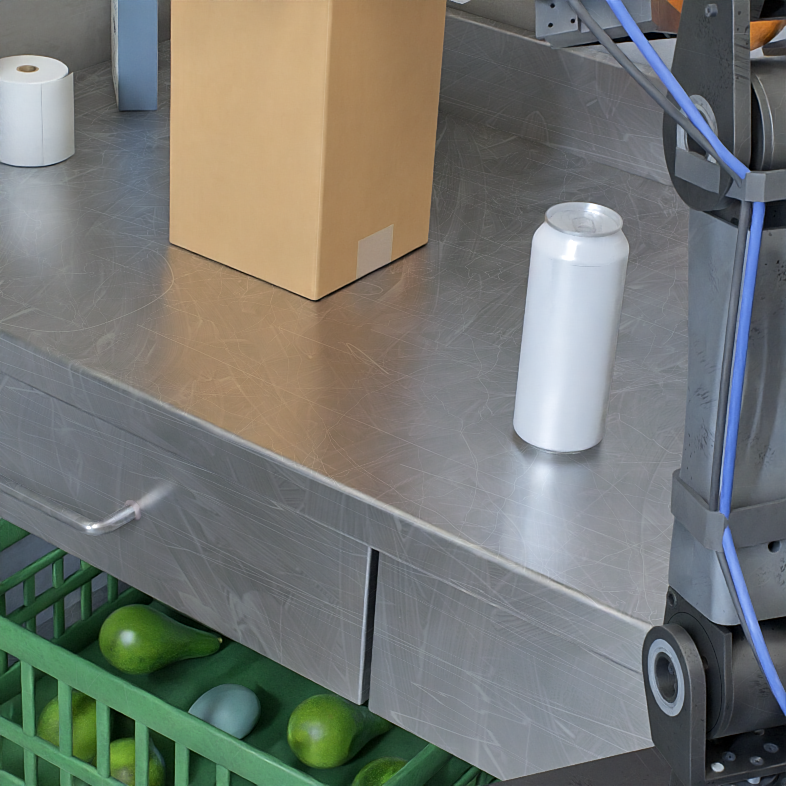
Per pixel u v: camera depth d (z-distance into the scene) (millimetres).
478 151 1902
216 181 1621
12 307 1562
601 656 1274
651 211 1803
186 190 1646
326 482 1370
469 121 1967
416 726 1427
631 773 1076
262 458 1399
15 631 1850
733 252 875
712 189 860
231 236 1633
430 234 1730
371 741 2088
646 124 1845
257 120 1568
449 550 1321
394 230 1661
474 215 1771
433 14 1598
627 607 1258
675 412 1482
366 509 1355
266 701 2135
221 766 1750
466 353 1542
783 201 875
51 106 1784
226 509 1468
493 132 1946
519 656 1340
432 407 1465
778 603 938
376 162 1605
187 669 2175
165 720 1770
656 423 1466
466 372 1515
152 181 1793
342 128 1550
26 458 1594
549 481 1385
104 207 1737
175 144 1634
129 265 1640
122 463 1522
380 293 1623
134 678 2156
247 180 1599
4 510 1637
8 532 2014
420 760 1721
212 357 1511
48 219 1709
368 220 1624
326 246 1588
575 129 1895
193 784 2012
